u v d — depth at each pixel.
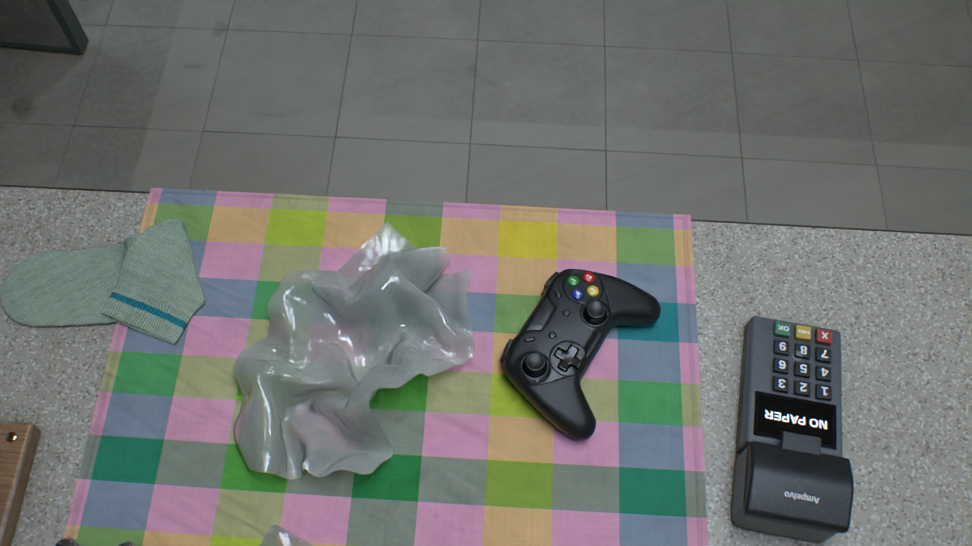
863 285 0.877
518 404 0.822
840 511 0.721
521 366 0.797
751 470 0.733
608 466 0.796
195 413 0.818
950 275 0.882
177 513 0.777
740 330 0.856
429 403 0.823
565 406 0.787
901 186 2.045
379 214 0.912
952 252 0.893
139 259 0.863
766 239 0.900
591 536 0.769
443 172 2.062
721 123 2.124
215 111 2.140
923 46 2.232
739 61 2.208
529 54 2.217
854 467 0.796
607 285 0.837
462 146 2.095
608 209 2.017
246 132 2.113
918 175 2.059
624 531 0.771
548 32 2.249
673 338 0.851
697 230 0.905
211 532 0.770
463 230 0.904
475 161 2.075
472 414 0.818
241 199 0.921
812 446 0.748
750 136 2.107
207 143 2.099
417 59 2.210
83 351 0.846
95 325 0.858
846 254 0.892
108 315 0.855
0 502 0.760
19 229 0.906
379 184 2.047
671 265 0.886
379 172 2.062
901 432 0.810
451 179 2.054
